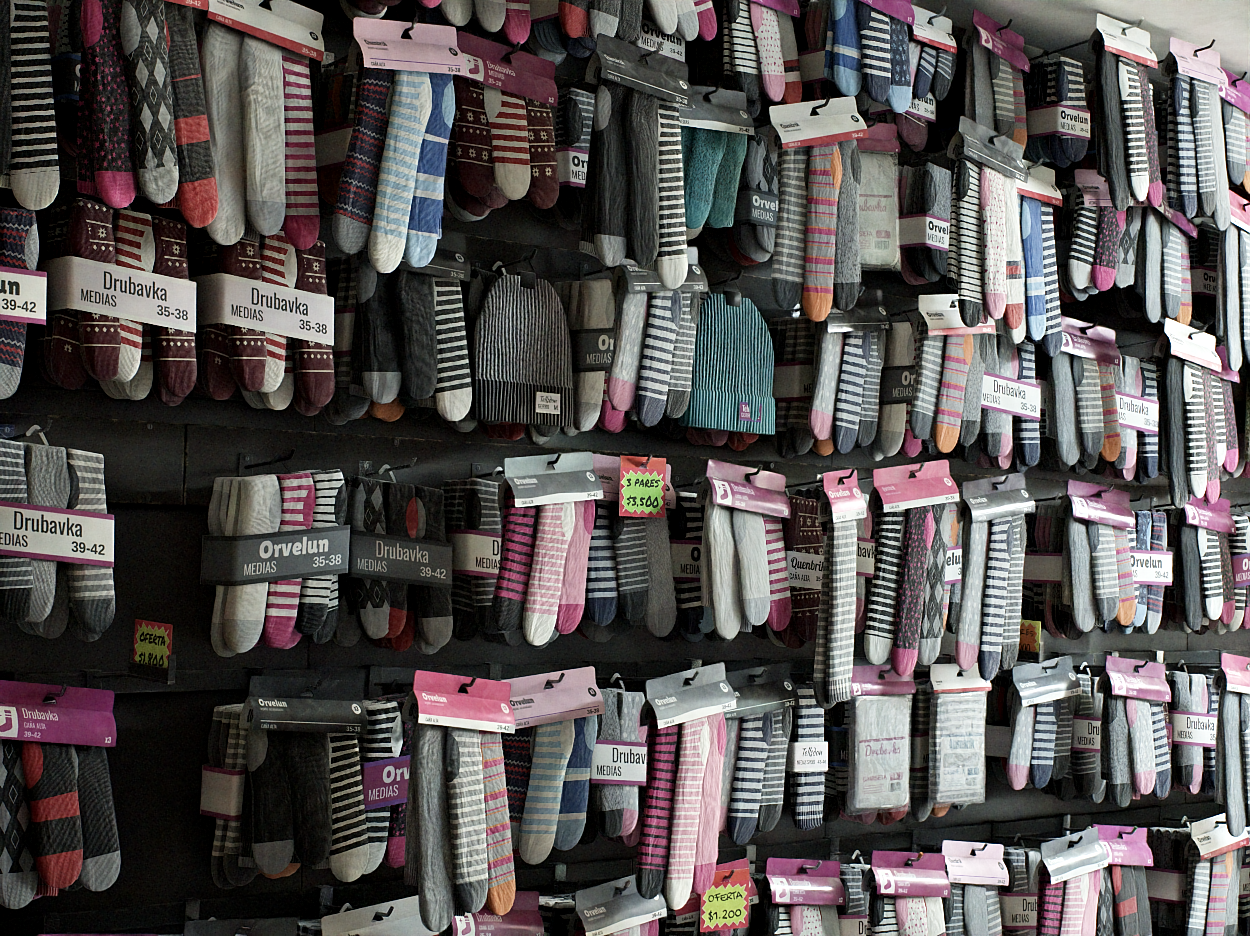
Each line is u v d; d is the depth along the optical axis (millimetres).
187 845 3258
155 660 2996
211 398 3299
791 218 3746
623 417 3712
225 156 3092
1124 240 4450
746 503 3734
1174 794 4900
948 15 4359
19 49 2834
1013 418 4348
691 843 3552
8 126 2817
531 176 3439
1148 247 4505
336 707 3215
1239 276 4671
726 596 3713
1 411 3074
